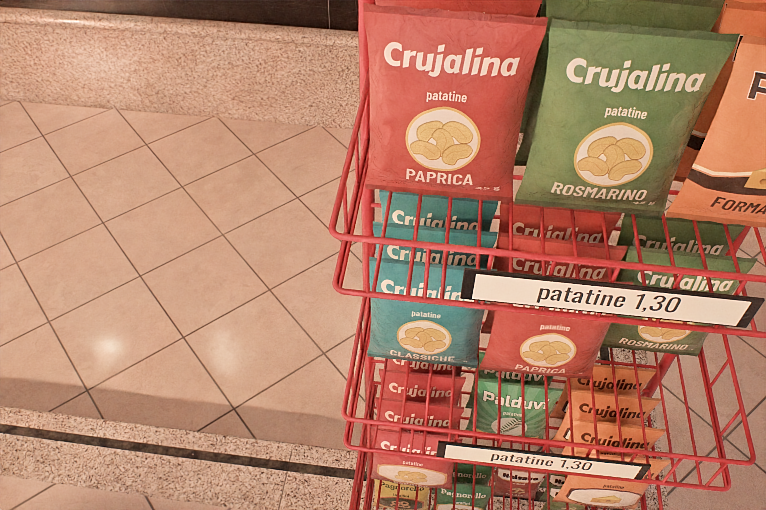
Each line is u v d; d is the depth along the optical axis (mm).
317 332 2085
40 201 2441
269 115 2735
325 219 2404
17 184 2498
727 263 786
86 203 2438
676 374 1842
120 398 1922
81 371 1978
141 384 1953
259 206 2442
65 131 2707
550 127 594
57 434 1692
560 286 557
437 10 540
